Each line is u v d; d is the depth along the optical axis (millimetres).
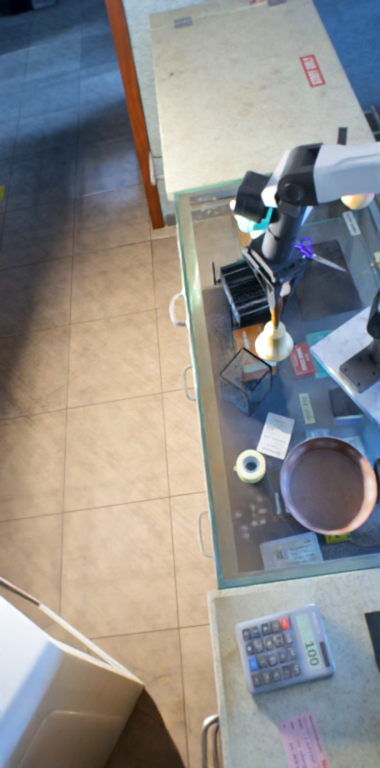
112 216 2866
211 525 949
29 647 954
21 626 975
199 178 1428
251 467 1376
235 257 2564
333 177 740
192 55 1755
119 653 1747
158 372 2296
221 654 832
